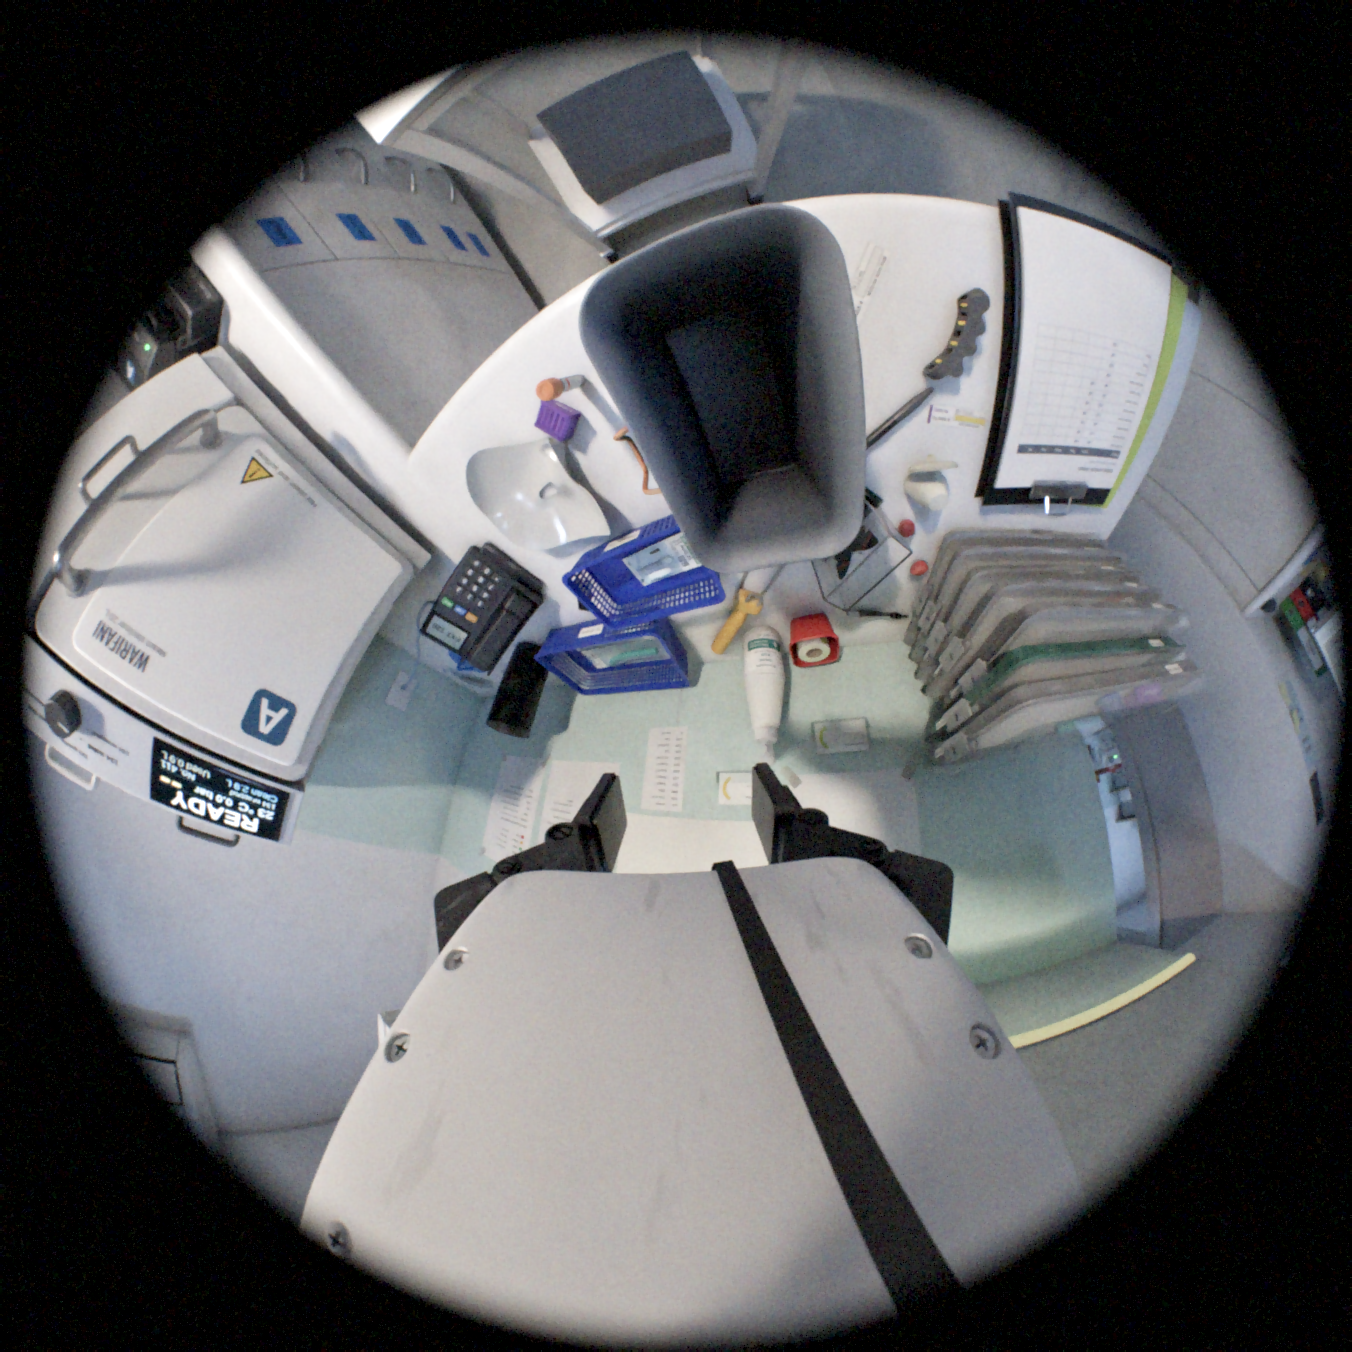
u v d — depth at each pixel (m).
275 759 0.117
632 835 0.476
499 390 0.158
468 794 0.713
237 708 0.084
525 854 0.077
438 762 0.725
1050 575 0.166
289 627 0.137
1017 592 0.172
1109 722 0.106
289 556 0.125
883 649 0.456
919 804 0.324
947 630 0.266
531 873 0.055
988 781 0.284
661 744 0.544
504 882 0.051
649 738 0.562
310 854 0.302
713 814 0.446
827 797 0.388
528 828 0.568
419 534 0.301
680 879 0.055
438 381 0.205
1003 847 0.233
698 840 0.430
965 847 0.263
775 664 0.435
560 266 0.257
